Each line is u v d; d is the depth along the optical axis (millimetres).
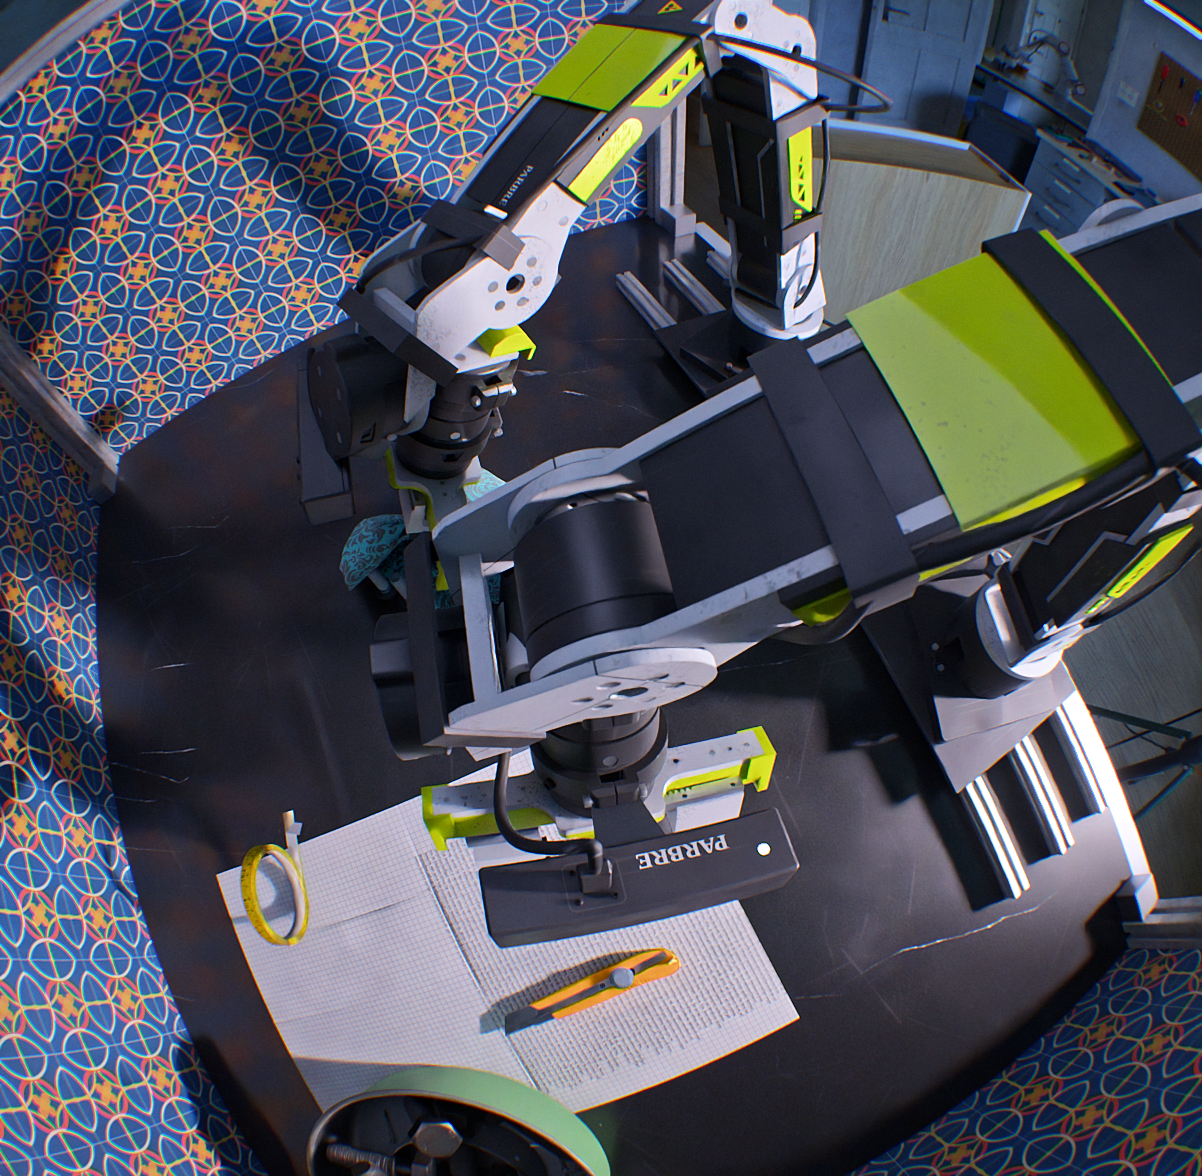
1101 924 384
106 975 323
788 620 165
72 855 368
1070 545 257
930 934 412
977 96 2778
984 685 431
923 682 471
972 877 428
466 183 263
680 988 414
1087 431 100
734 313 550
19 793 327
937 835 447
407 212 624
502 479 601
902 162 1027
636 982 409
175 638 552
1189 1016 191
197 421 678
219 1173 258
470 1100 310
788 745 488
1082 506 96
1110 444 96
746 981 413
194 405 693
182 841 466
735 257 476
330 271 646
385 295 283
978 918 412
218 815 478
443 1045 397
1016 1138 230
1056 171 1469
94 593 580
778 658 518
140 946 398
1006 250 113
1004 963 389
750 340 553
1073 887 407
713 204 2082
